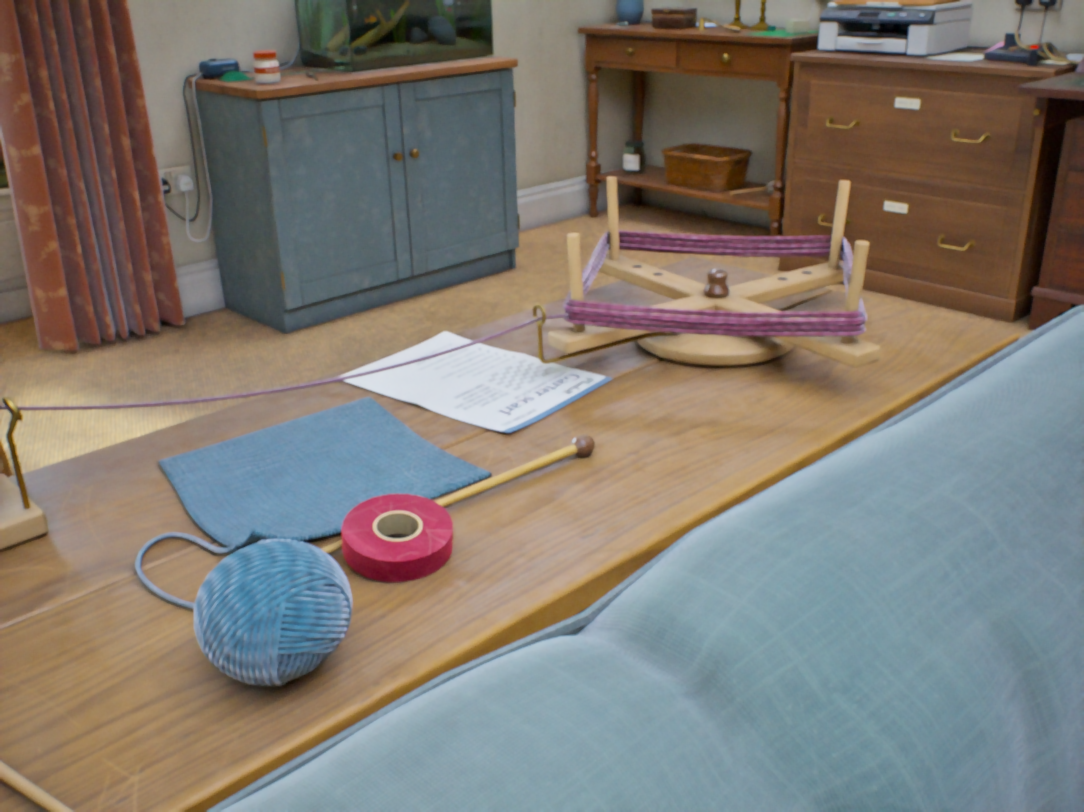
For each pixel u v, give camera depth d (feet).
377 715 1.437
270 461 2.698
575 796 1.224
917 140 11.004
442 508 2.324
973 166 10.655
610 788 1.248
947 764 1.472
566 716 1.330
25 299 11.730
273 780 1.330
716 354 3.212
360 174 11.096
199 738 1.774
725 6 14.125
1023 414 2.154
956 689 1.539
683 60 13.373
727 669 1.490
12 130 9.747
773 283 3.510
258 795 1.257
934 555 1.708
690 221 15.052
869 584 1.615
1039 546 1.838
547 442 2.789
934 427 2.115
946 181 10.914
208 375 10.060
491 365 3.287
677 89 15.106
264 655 1.757
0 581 2.233
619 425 2.875
